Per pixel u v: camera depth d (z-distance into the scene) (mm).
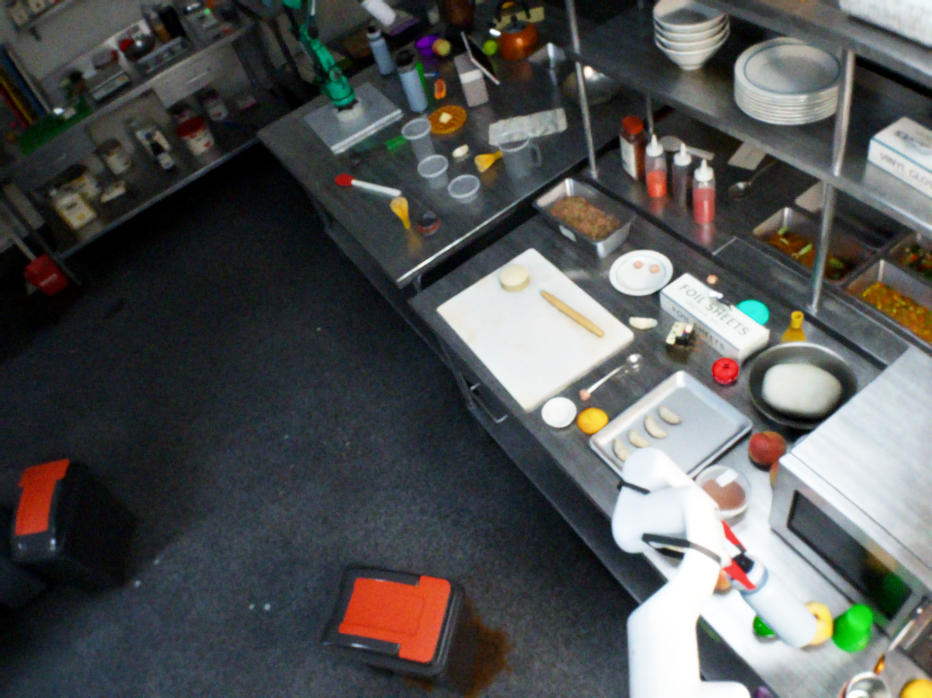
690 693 826
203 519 3075
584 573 2513
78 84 4222
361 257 3540
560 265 2230
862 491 1255
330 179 2925
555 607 2465
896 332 1779
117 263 4478
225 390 3532
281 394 3420
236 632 2705
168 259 4362
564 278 2172
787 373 1689
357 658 2076
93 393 3767
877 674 1233
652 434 1766
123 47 4262
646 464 1032
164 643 2747
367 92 3256
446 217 2586
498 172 2673
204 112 4903
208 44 4026
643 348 1950
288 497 3034
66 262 4649
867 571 1327
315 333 3628
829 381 1662
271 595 2767
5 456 3643
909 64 1193
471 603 2548
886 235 2079
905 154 1434
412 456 3004
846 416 1352
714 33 1788
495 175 2667
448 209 2612
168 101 4060
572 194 2360
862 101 1660
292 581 2782
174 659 2694
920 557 1154
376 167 2897
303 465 3120
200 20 4201
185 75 4029
